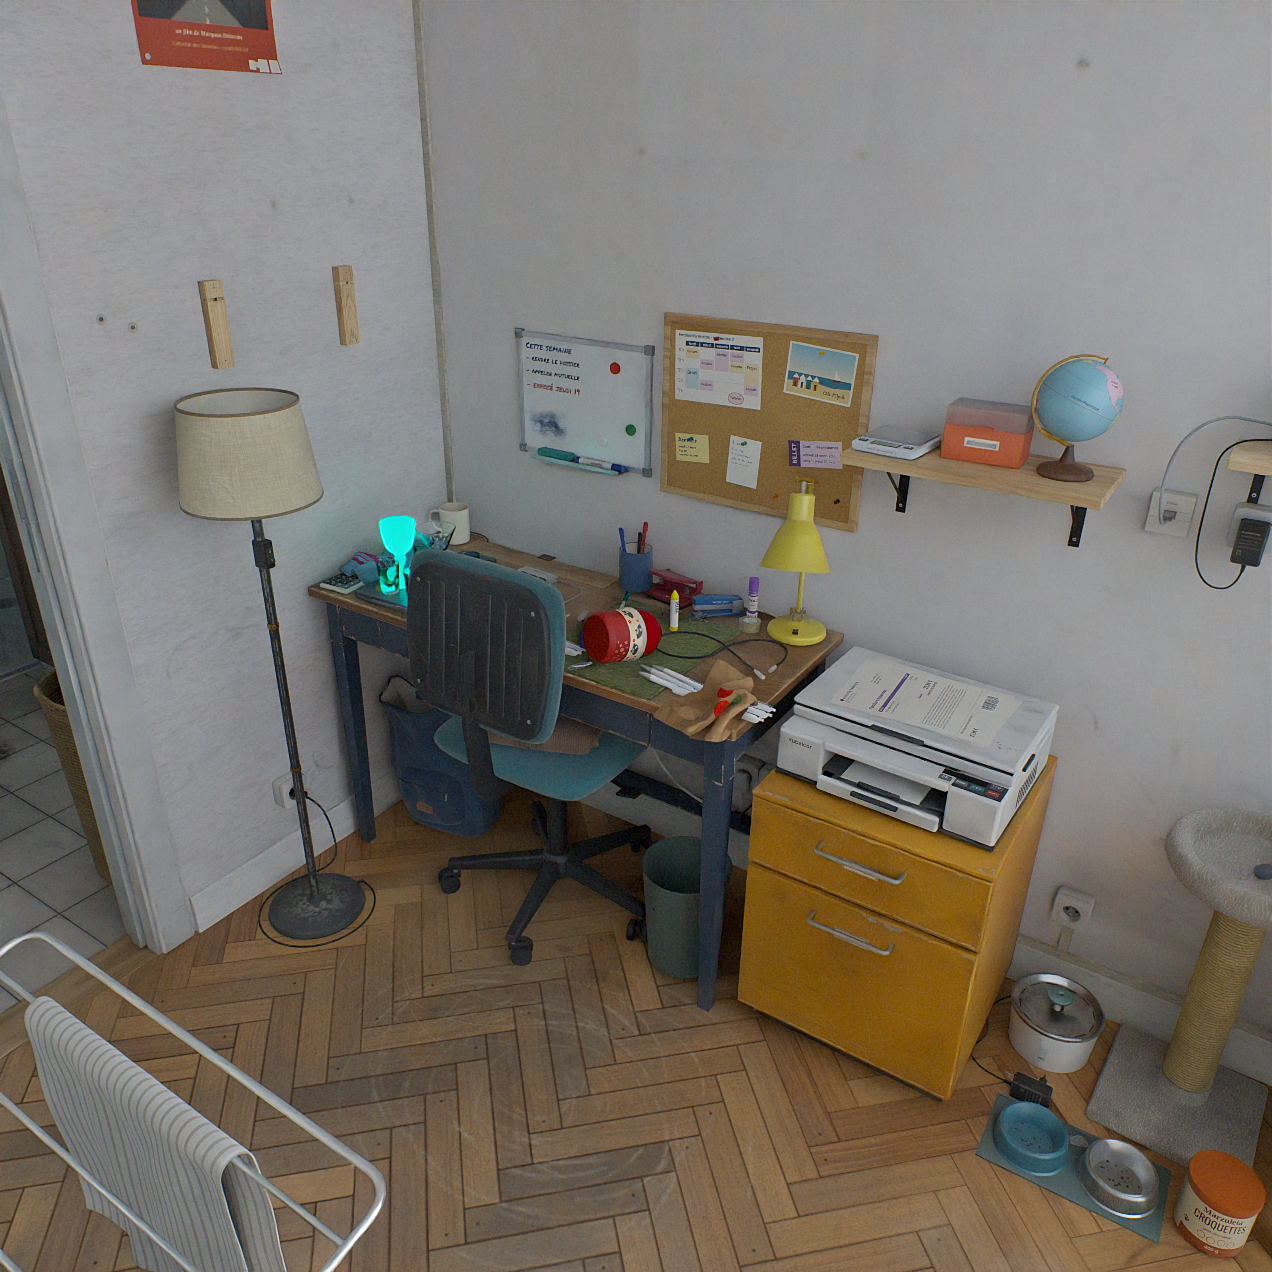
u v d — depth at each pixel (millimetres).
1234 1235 1703
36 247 1727
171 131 1885
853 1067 2079
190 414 1855
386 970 2303
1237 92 1529
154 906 2272
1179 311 1672
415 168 2387
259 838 2503
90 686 2025
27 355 1757
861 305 1959
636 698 1945
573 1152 1895
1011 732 1839
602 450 2414
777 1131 1942
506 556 2595
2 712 3293
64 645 2004
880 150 1838
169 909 2308
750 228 2026
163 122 1868
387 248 2377
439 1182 1837
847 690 1969
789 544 1834
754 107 1936
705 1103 1996
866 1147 1914
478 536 2723
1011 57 1674
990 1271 1706
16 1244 1724
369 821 2696
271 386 2205
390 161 2321
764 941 2046
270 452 1898
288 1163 1867
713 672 1932
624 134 2103
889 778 1869
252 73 1989
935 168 1798
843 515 2125
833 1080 2049
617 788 2802
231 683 2315
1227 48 1517
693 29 1947
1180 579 1819
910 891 1803
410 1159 1878
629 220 2168
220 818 2386
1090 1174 1827
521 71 2183
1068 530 1896
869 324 1963
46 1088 964
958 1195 1829
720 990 2263
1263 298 1603
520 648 1950
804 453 2122
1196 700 1878
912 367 1947
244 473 1885
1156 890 2054
